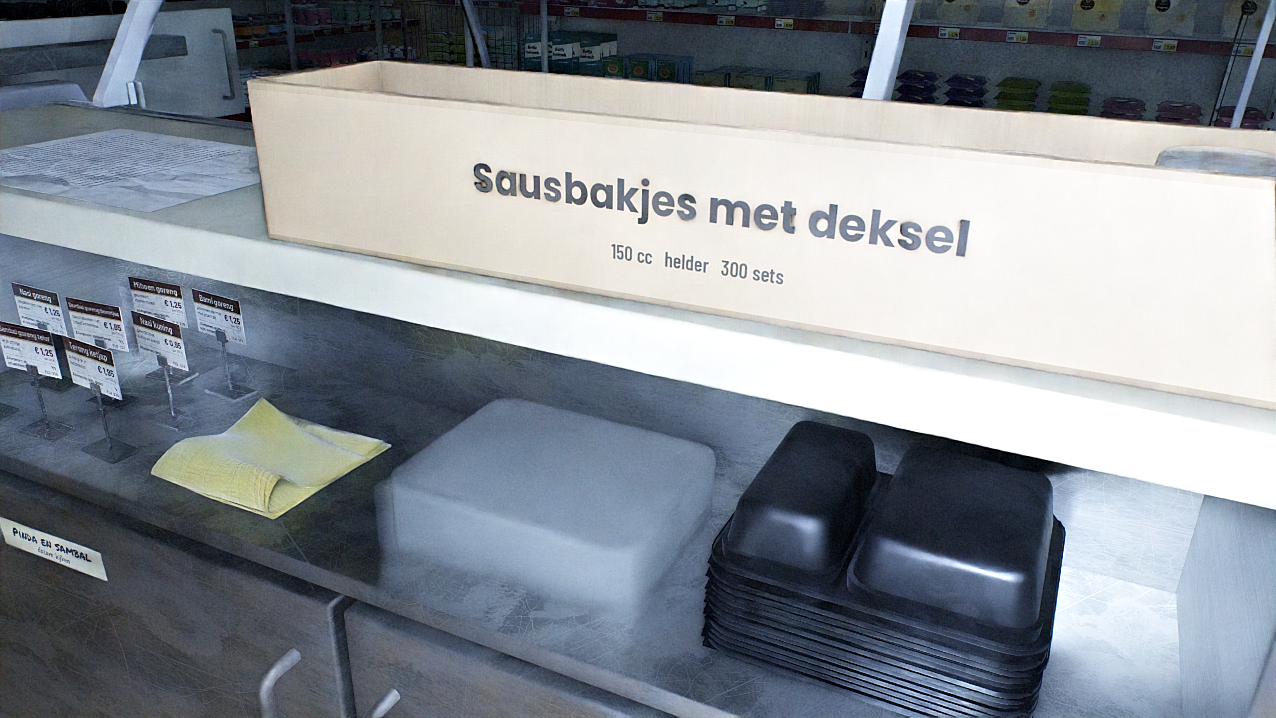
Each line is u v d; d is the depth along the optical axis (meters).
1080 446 0.457
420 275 0.598
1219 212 0.421
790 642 0.659
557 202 0.553
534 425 0.896
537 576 0.758
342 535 0.822
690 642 0.706
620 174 0.530
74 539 0.909
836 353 0.496
